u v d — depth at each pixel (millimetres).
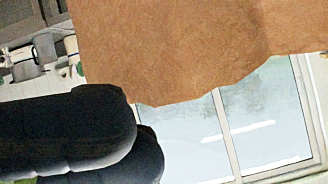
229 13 250
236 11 253
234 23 252
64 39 2316
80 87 71
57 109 63
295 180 2485
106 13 328
